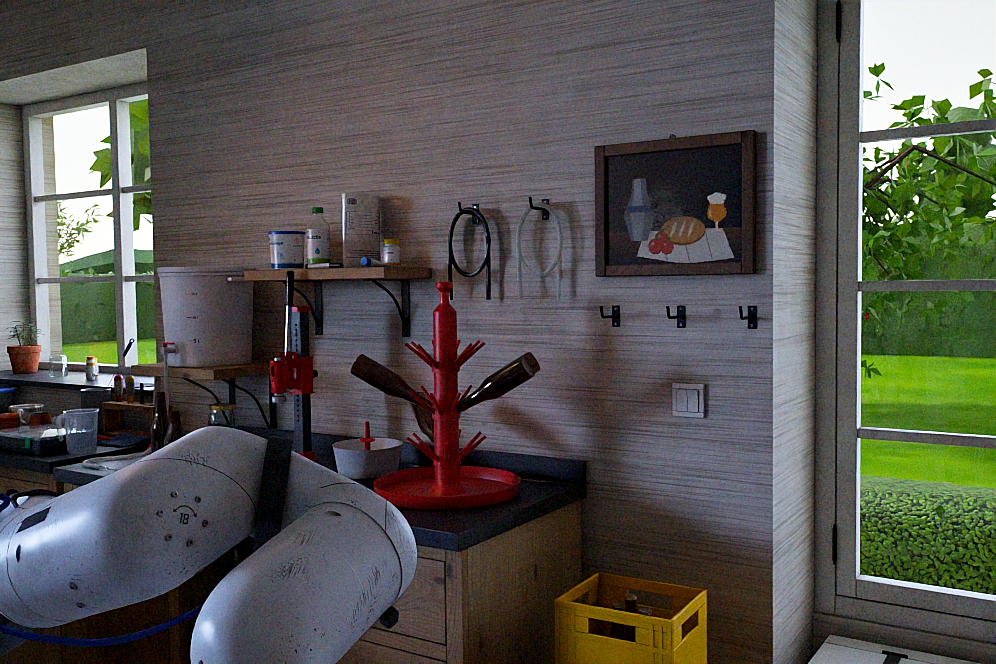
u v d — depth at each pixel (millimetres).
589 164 2438
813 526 2546
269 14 3046
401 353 2814
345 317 2931
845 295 2479
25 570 597
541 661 2318
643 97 2346
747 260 2199
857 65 2435
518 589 2218
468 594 2040
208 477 605
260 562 545
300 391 2721
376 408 2879
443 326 2325
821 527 2543
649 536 2397
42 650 2424
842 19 2450
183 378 3056
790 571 2358
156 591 579
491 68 2589
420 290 2763
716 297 2268
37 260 4458
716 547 2300
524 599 2243
